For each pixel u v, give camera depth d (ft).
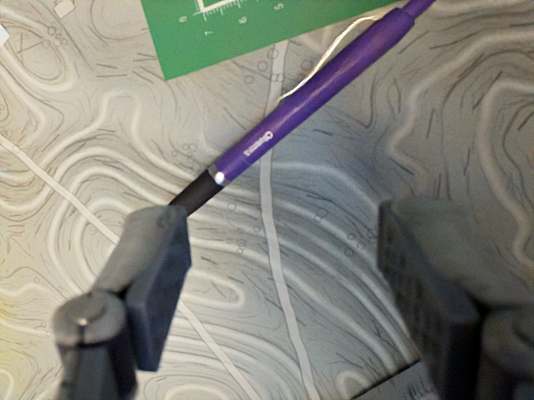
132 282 0.262
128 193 0.689
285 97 0.576
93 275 0.751
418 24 0.508
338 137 0.567
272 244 0.633
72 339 0.223
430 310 0.215
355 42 0.511
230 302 0.679
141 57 0.626
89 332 0.223
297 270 0.631
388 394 0.600
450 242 0.235
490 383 0.180
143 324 0.246
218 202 0.644
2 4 0.677
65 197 0.729
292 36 0.548
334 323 0.633
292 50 0.559
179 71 0.606
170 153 0.649
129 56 0.632
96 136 0.682
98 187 0.704
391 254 0.268
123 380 0.237
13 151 0.740
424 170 0.545
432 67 0.514
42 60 0.679
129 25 0.620
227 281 0.671
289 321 0.655
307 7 0.534
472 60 0.500
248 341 0.686
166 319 0.272
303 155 0.587
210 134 0.622
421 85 0.523
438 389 0.211
